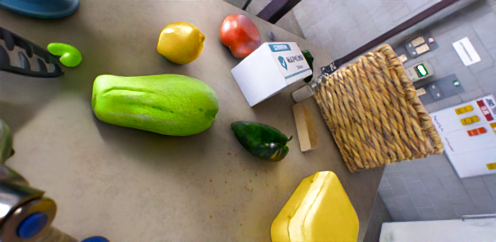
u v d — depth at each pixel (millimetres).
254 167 372
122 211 207
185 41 282
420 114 545
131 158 232
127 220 207
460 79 2621
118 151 225
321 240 303
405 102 567
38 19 220
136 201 219
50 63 212
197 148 300
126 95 201
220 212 286
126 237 201
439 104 2777
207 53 403
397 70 563
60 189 181
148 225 219
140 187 227
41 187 174
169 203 242
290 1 1250
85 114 217
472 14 2487
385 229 2660
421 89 2851
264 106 477
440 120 2779
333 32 3505
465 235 2072
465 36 2546
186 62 309
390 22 2997
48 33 222
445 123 2751
